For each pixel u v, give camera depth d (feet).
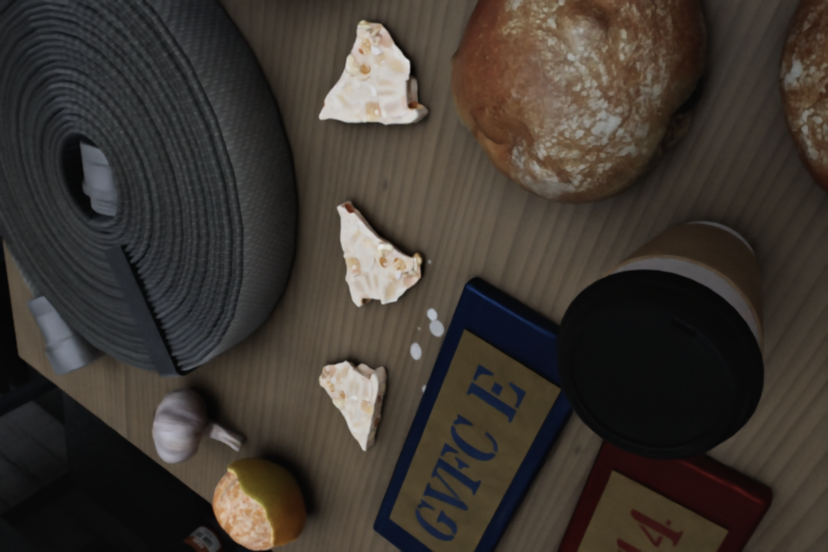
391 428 1.444
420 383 1.351
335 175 1.264
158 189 1.308
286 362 1.544
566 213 1.053
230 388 1.697
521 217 1.096
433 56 1.070
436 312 1.262
